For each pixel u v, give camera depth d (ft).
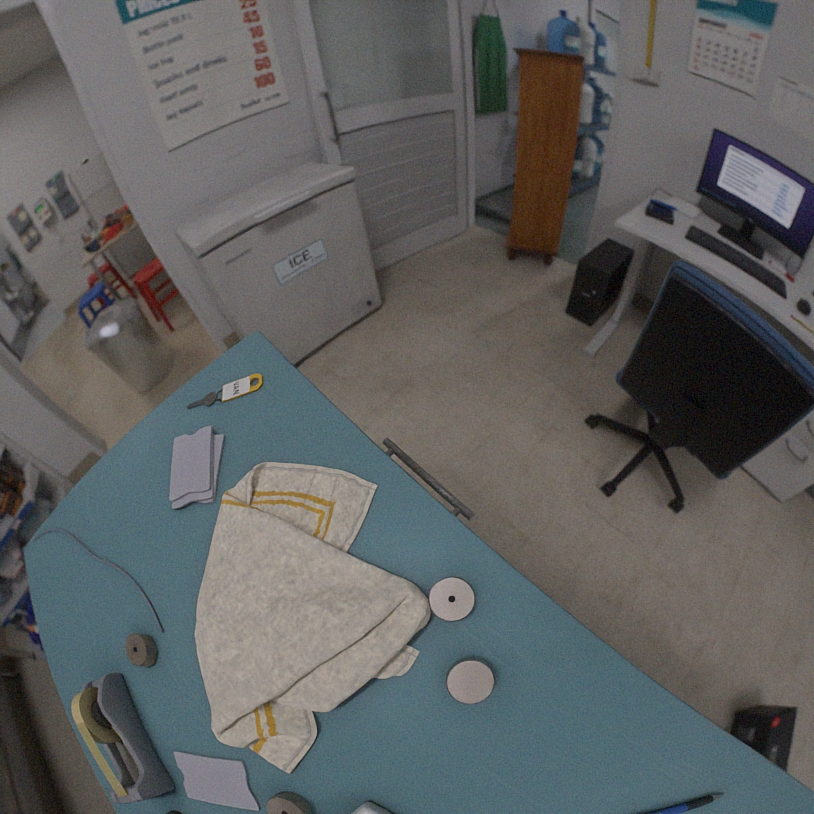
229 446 1.238
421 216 6.521
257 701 0.638
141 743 0.548
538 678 0.739
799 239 2.164
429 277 6.568
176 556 0.999
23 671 2.326
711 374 1.906
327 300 5.073
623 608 3.113
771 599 2.656
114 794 0.327
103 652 0.767
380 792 0.574
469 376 5.073
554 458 4.226
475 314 5.830
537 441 4.383
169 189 3.438
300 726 0.664
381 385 5.125
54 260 7.217
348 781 0.595
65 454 4.155
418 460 4.394
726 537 3.293
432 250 7.168
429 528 1.012
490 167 7.646
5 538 2.628
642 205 3.407
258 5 2.026
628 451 4.157
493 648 0.802
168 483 1.166
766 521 3.255
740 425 1.849
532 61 3.256
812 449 2.517
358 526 1.025
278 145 4.142
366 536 1.013
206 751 0.613
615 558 3.440
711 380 1.930
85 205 6.171
